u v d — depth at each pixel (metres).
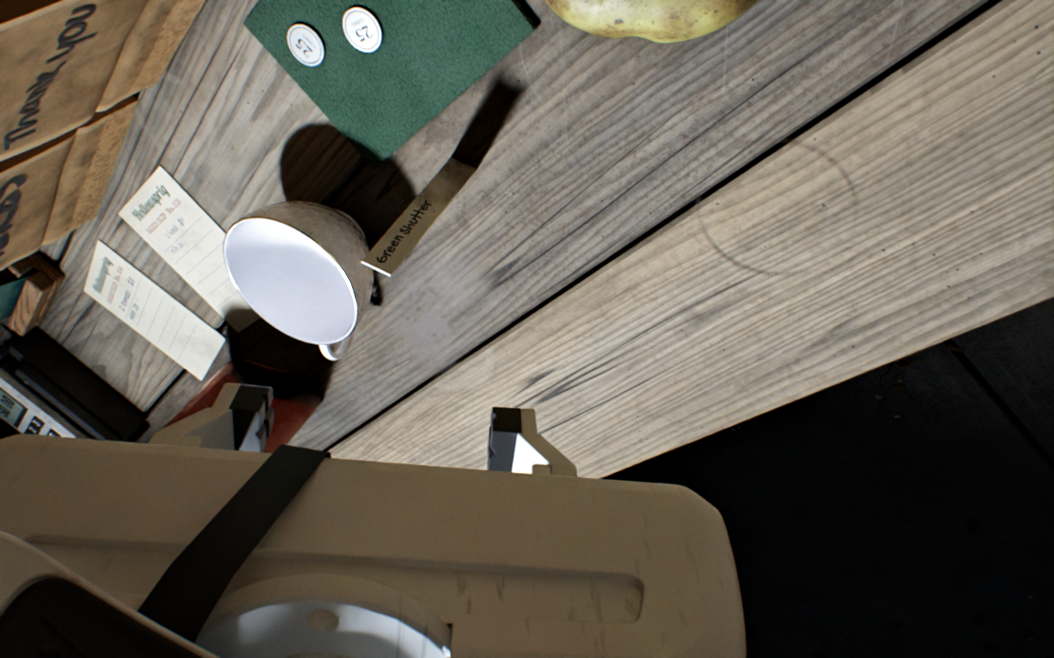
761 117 0.391
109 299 0.724
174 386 0.785
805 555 1.909
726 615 0.190
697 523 0.217
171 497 0.200
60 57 0.393
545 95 0.428
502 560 0.196
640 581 0.197
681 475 1.898
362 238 0.522
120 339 0.765
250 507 0.192
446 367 0.622
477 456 0.661
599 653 0.175
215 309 0.670
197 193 0.587
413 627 0.167
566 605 0.190
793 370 0.480
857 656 2.081
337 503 0.206
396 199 0.516
